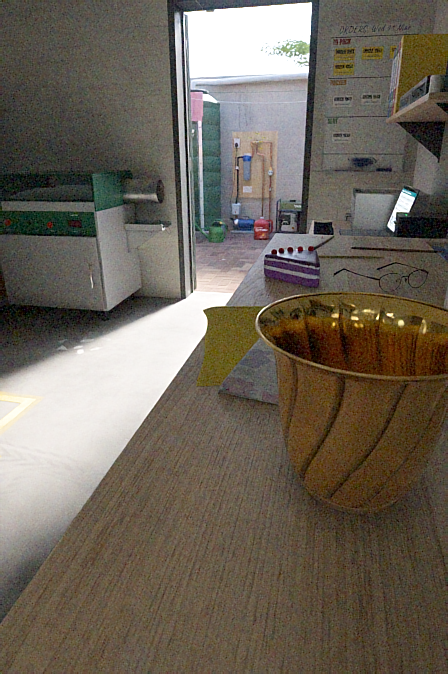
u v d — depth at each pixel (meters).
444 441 0.403
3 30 3.157
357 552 0.291
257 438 0.410
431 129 2.220
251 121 6.229
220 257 5.085
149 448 0.397
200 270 4.539
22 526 1.422
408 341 0.356
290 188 6.457
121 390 2.247
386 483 0.295
